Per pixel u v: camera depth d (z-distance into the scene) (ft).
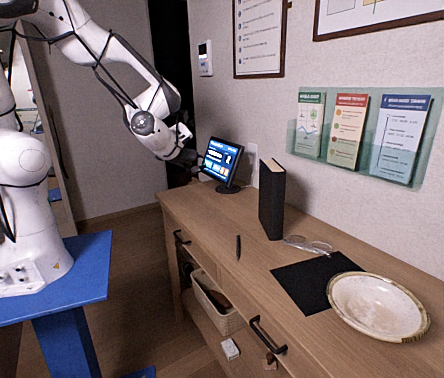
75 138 7.812
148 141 2.421
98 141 8.154
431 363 1.599
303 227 3.088
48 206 2.255
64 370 2.694
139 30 7.853
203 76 4.983
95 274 2.378
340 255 2.576
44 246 2.243
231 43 4.040
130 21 7.670
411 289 2.145
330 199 3.064
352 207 2.836
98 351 4.558
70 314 2.513
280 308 2.006
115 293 5.806
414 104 2.069
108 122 8.144
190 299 4.706
